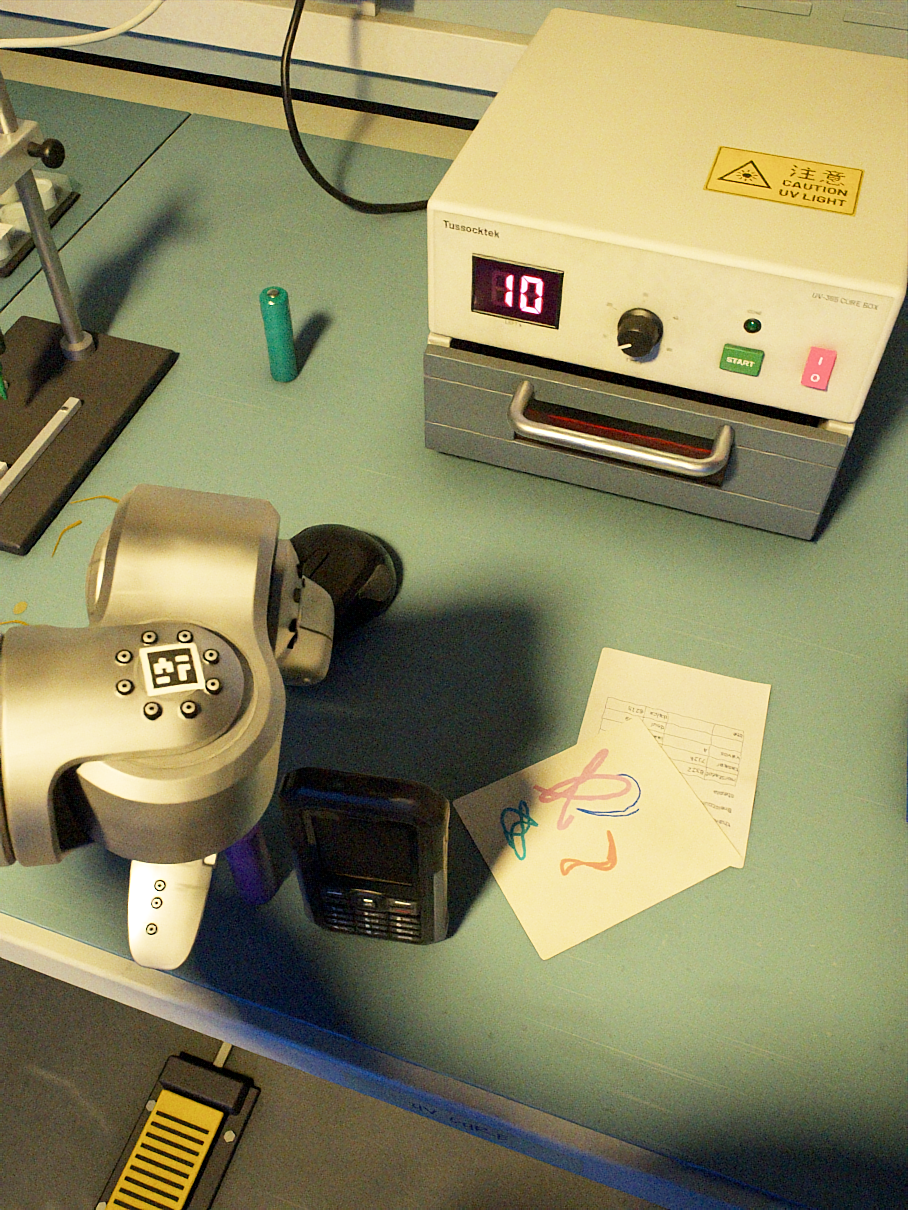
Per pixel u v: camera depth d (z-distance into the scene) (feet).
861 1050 1.534
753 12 2.552
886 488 2.206
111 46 3.191
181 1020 1.658
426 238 2.755
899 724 1.863
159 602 0.931
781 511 2.011
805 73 2.080
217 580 0.943
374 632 1.992
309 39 2.900
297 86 3.087
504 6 2.732
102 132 3.085
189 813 0.868
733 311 1.780
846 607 2.019
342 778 1.315
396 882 1.463
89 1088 3.954
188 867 1.122
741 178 1.855
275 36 2.926
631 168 1.878
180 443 2.302
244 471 2.249
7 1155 3.819
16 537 2.097
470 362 1.999
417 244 2.739
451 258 1.888
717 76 2.075
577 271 1.823
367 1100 3.922
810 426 2.089
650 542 2.121
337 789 1.306
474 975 1.603
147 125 3.107
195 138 3.061
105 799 0.857
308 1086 3.953
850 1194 1.423
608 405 1.962
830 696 1.899
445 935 1.598
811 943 1.629
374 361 2.461
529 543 2.122
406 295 2.610
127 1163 3.688
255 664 0.918
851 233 1.755
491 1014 1.568
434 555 2.105
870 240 1.742
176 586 0.937
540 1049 1.538
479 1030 1.555
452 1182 3.757
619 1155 1.462
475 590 2.051
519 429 1.920
